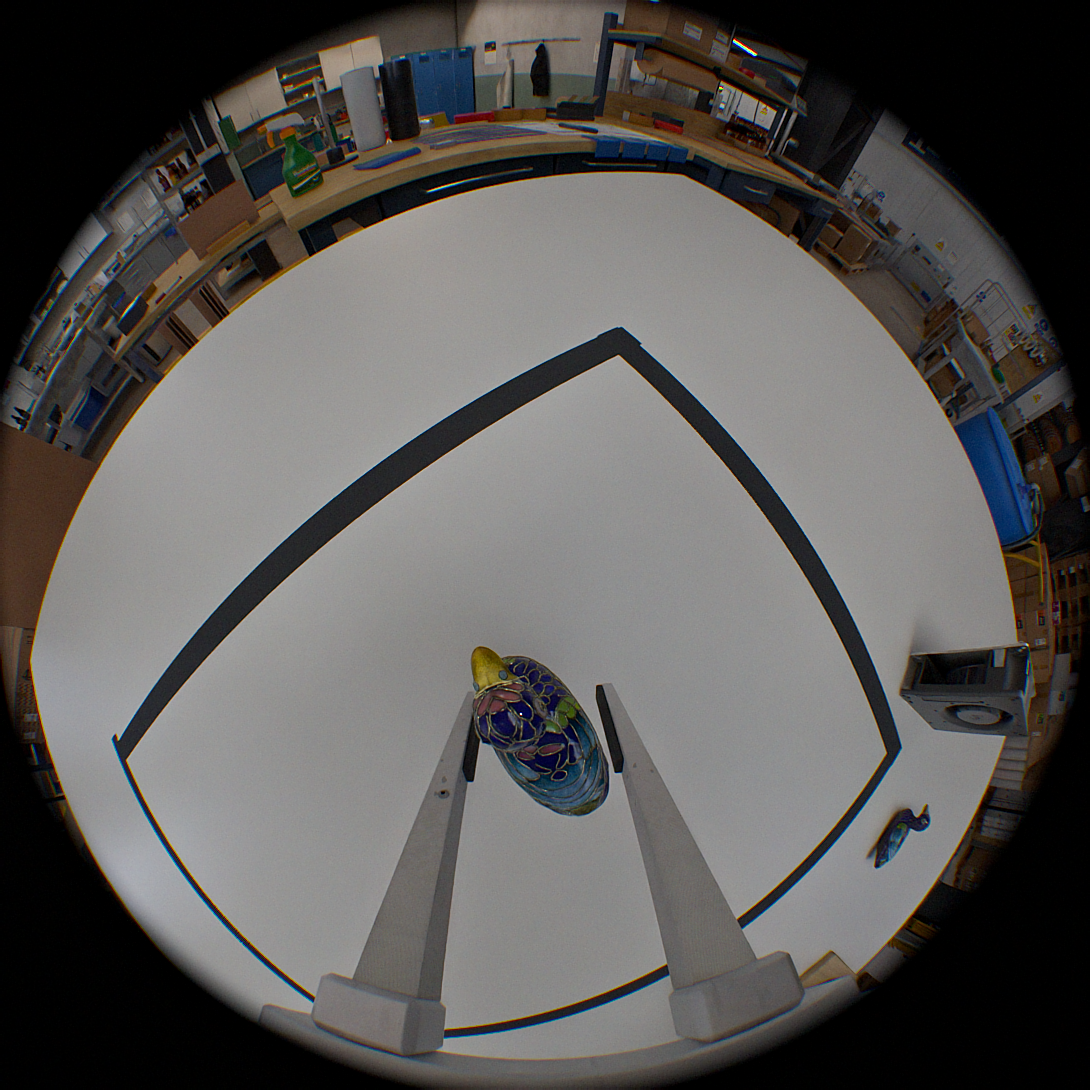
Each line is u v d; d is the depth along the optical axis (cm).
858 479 19.3
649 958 10.4
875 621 16.6
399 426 18.2
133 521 15.9
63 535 32.6
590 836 13.4
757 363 21.1
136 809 8.8
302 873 11.2
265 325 20.8
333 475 17.4
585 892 12.4
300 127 123.8
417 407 18.6
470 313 20.7
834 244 186.2
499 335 20.1
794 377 21.2
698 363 20.5
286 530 16.5
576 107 49.4
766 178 59.9
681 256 24.5
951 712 11.4
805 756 14.4
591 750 9.0
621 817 13.8
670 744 14.8
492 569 16.6
